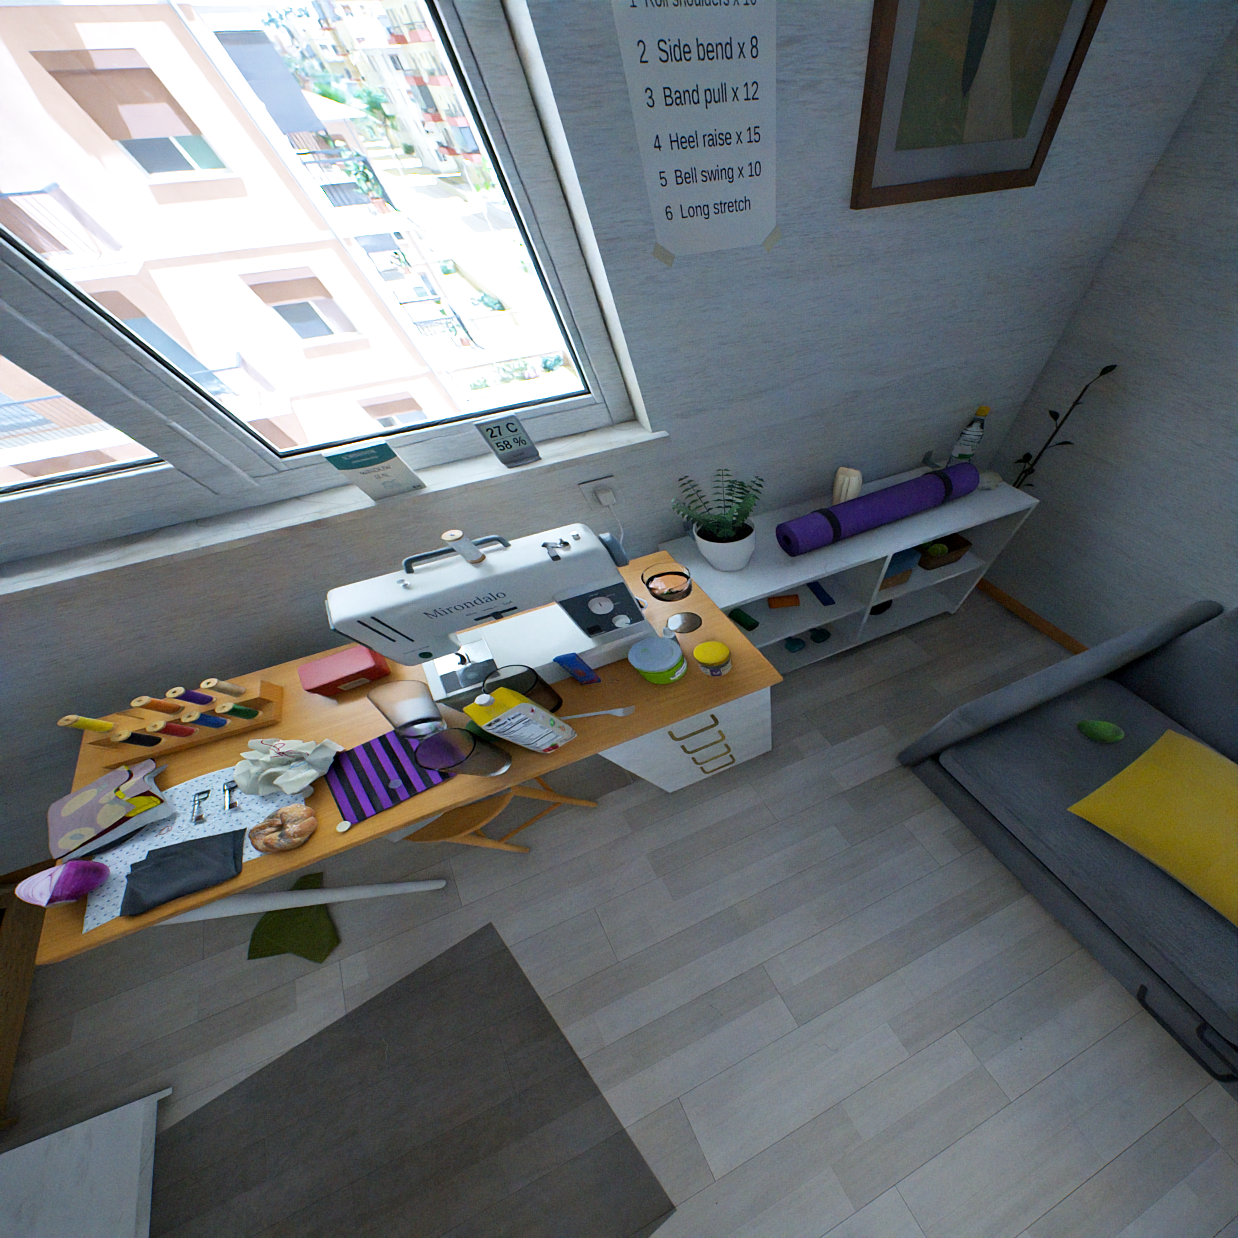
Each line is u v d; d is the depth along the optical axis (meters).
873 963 1.143
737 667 0.841
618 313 0.711
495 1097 1.013
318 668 0.809
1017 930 1.178
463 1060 1.052
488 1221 0.905
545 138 0.575
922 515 1.218
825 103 0.602
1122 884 0.870
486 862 1.310
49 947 0.598
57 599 0.733
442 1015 1.102
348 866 1.313
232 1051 1.072
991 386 1.208
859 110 0.622
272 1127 0.993
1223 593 1.189
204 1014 1.115
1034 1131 0.961
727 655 0.767
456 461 0.867
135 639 0.843
